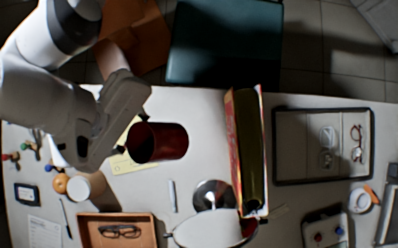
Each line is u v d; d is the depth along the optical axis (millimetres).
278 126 854
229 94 624
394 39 1428
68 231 889
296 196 864
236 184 639
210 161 871
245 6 1105
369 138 829
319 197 861
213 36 1114
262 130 561
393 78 1561
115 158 880
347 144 846
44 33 334
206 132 869
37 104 340
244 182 566
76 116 399
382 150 847
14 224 910
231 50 1113
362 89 1574
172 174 877
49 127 382
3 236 1236
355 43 1566
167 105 871
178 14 1117
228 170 870
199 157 872
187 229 641
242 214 577
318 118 848
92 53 1632
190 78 1123
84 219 891
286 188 865
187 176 875
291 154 855
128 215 841
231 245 546
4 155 831
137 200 884
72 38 341
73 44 350
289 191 865
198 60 1120
